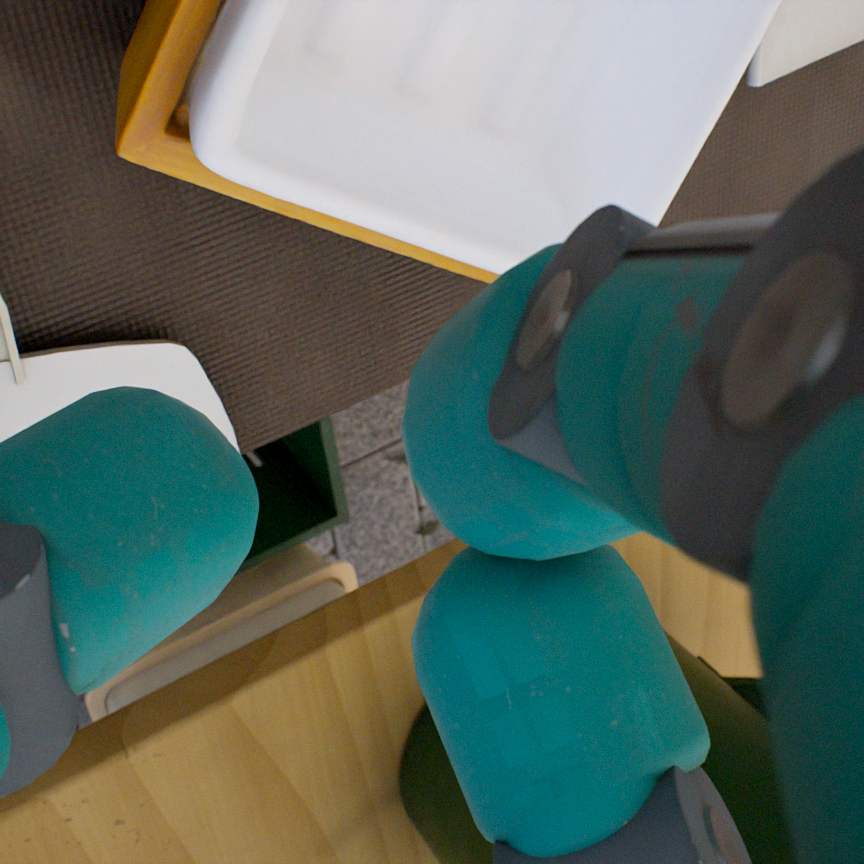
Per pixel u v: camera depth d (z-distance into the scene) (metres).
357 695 0.501
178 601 0.109
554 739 0.104
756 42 0.287
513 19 0.284
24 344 0.287
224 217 0.297
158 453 0.108
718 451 0.052
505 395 0.086
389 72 0.274
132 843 0.476
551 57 0.292
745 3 0.285
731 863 0.104
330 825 0.532
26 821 0.443
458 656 0.108
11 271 0.277
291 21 0.257
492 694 0.106
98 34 0.262
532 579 0.108
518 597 0.107
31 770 0.099
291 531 1.190
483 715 0.107
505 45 0.286
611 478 0.070
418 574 0.503
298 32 0.259
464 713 0.108
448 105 0.286
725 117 0.365
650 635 0.110
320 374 0.334
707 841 0.103
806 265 0.051
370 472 1.510
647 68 0.294
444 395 0.095
